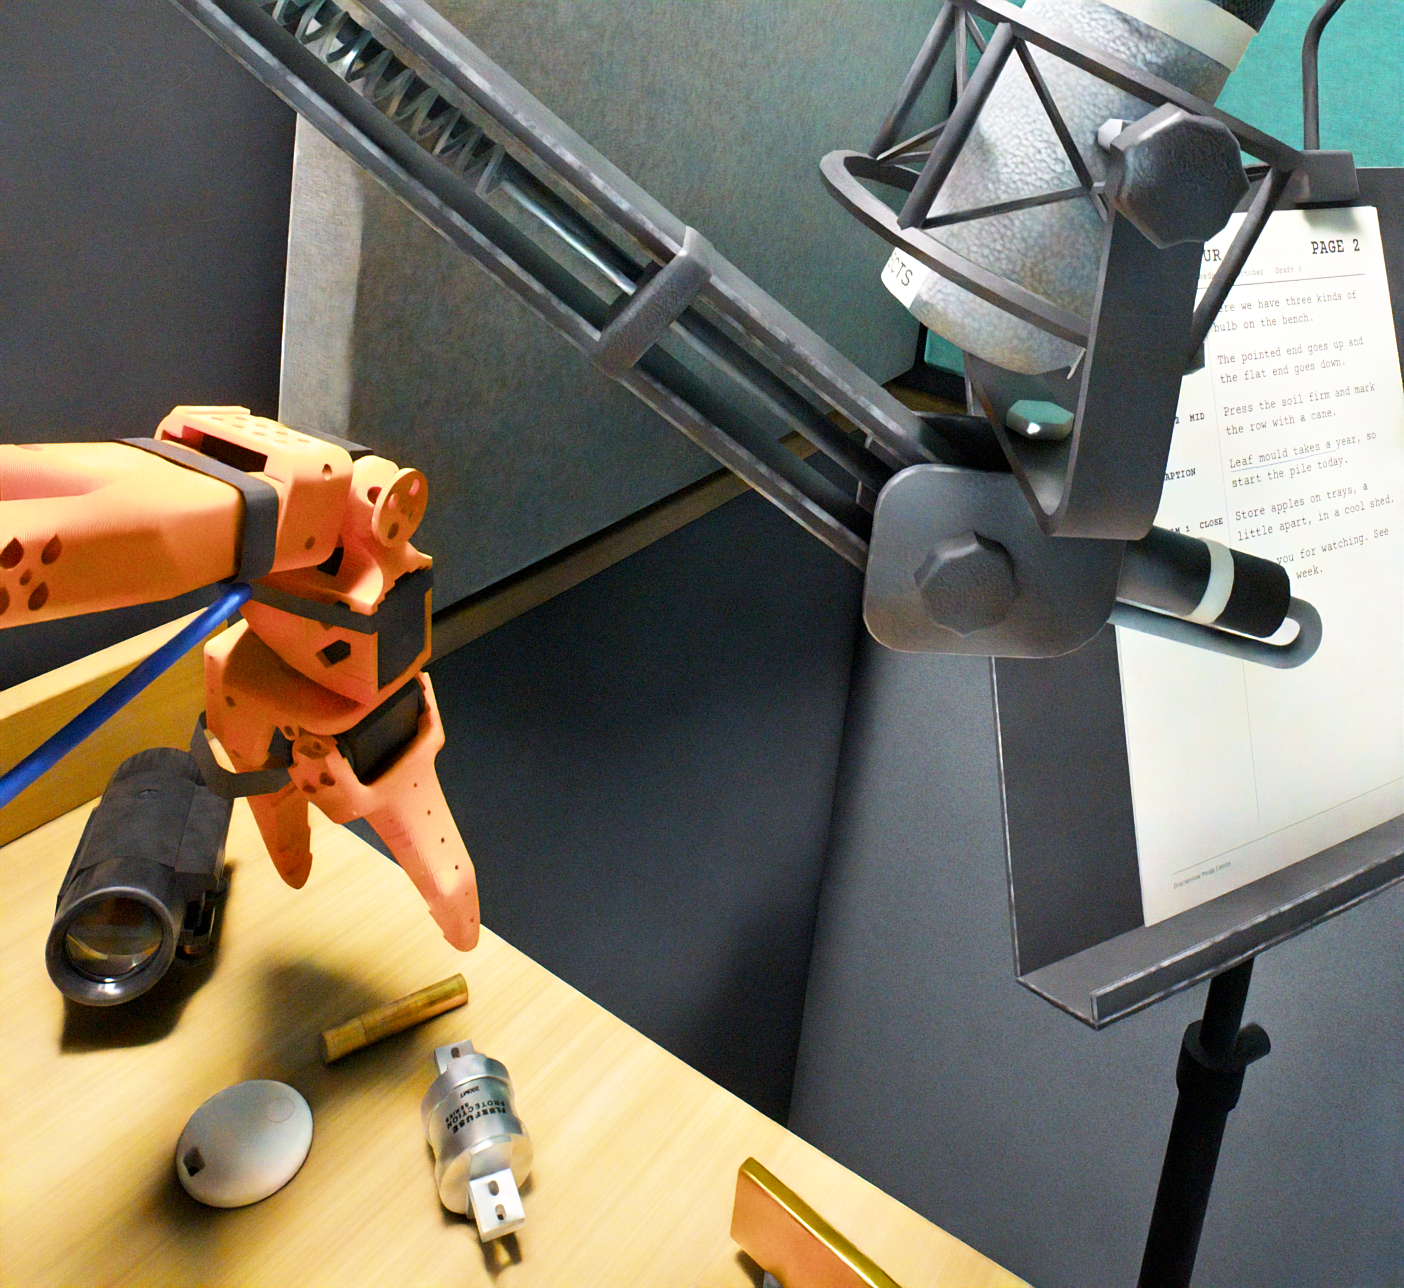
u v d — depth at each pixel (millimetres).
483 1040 410
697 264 271
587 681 815
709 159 769
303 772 367
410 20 263
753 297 282
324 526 351
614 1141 379
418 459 592
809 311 902
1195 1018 1008
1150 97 240
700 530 911
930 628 278
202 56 533
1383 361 641
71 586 257
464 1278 330
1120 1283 1037
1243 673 543
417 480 378
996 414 299
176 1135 358
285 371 563
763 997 1118
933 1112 1132
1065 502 236
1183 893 498
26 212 474
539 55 630
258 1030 399
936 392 1145
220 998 409
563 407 682
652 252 271
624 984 905
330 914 454
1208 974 445
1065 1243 1064
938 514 276
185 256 538
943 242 273
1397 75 894
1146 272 231
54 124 479
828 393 277
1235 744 531
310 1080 384
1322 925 957
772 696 1045
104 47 494
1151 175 220
